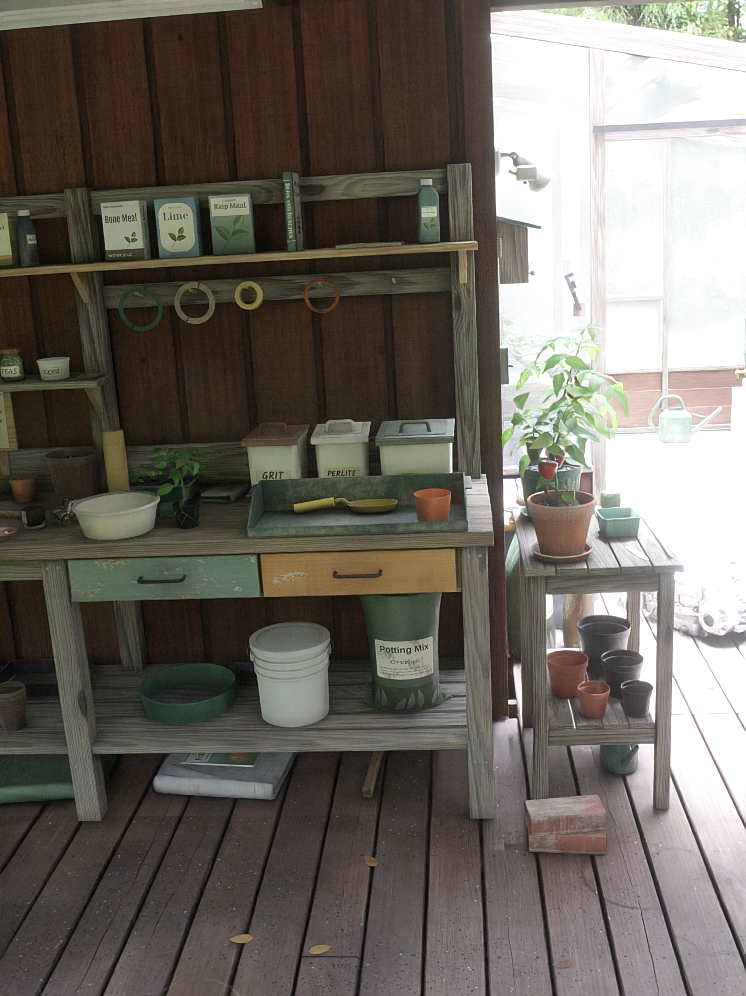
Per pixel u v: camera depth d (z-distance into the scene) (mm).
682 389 7753
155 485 3192
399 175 3060
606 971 2324
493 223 3124
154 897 2679
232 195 3004
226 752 2967
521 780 3146
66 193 3110
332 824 2970
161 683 3316
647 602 4275
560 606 4241
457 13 2992
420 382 3274
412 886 2671
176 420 3360
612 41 4411
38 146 3170
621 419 7840
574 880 2654
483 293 3178
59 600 2871
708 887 2591
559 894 2603
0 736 3080
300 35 3048
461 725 3003
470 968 2360
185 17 3046
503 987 2296
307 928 2534
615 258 23483
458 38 3009
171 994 2328
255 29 3042
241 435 3358
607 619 3283
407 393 3286
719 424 7794
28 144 3170
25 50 3100
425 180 2956
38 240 3243
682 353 17987
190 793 3139
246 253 3045
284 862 2802
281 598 3491
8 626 3588
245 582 2800
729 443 7368
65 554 2803
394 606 3039
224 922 2568
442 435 2940
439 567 2751
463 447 3223
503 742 3380
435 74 3039
